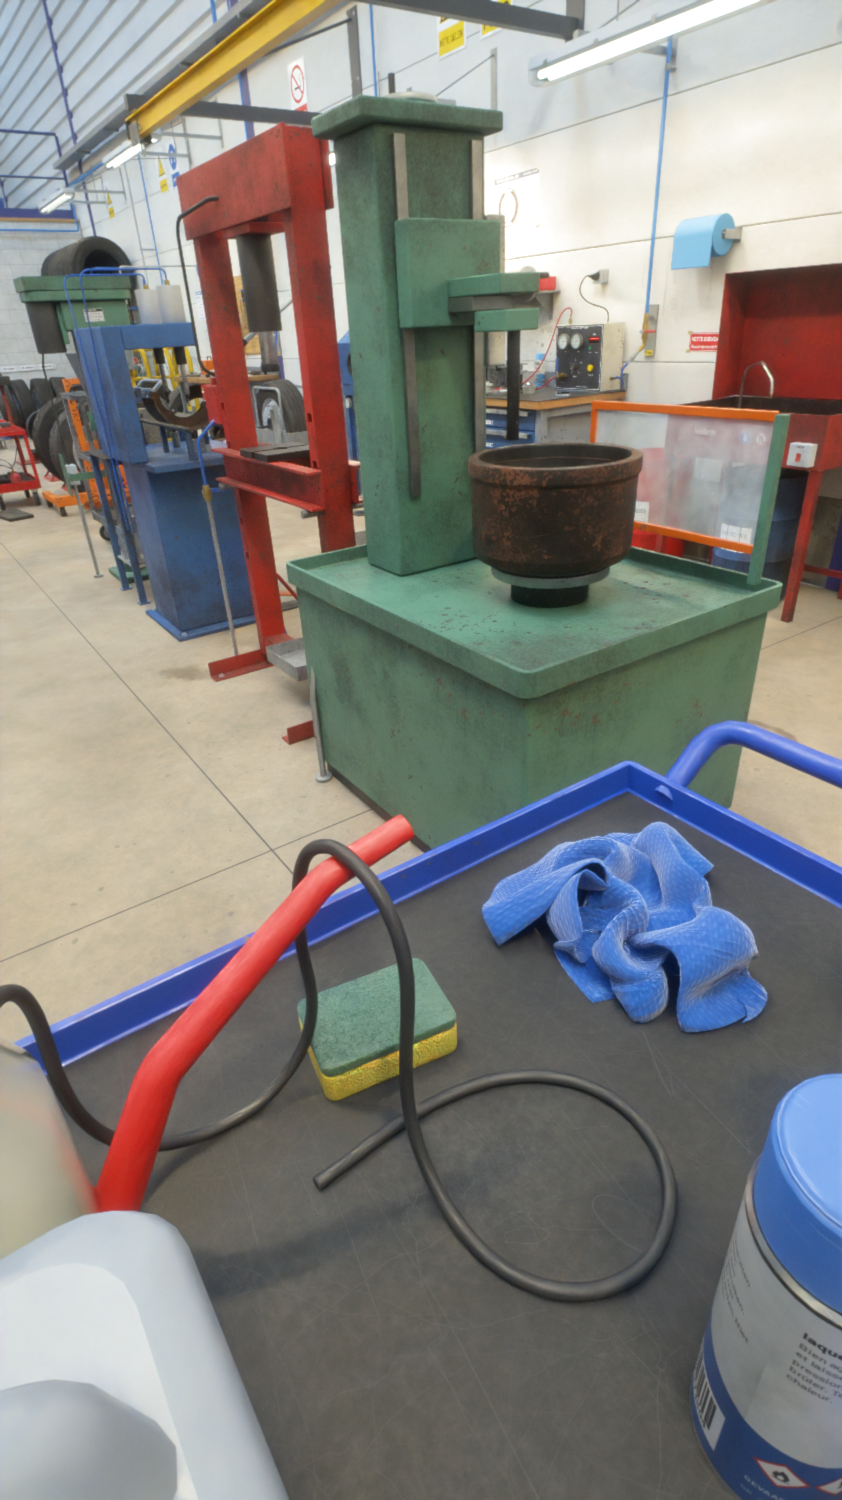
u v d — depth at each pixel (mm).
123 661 3535
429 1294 385
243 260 2386
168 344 3225
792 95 3376
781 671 3099
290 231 2106
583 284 4601
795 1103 251
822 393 3615
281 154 2000
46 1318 166
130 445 3292
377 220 1747
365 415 2043
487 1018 535
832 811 2233
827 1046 502
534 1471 324
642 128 3989
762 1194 253
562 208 4553
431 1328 372
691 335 4130
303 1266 399
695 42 3639
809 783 2368
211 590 3791
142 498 3598
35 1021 365
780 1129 245
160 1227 188
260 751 2715
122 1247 180
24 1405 121
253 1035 532
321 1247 407
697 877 575
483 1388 350
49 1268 175
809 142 3379
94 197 11145
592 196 4360
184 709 3050
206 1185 439
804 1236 231
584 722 1626
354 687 2132
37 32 10926
